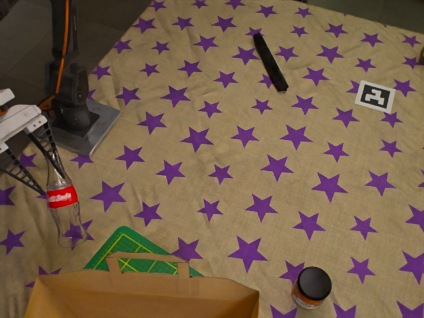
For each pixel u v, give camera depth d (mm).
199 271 884
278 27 1348
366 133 1100
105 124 1090
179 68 1236
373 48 1293
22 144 2024
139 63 1247
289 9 1402
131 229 936
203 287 617
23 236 927
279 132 1100
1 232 932
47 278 610
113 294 655
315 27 1349
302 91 1186
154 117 1127
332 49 1289
